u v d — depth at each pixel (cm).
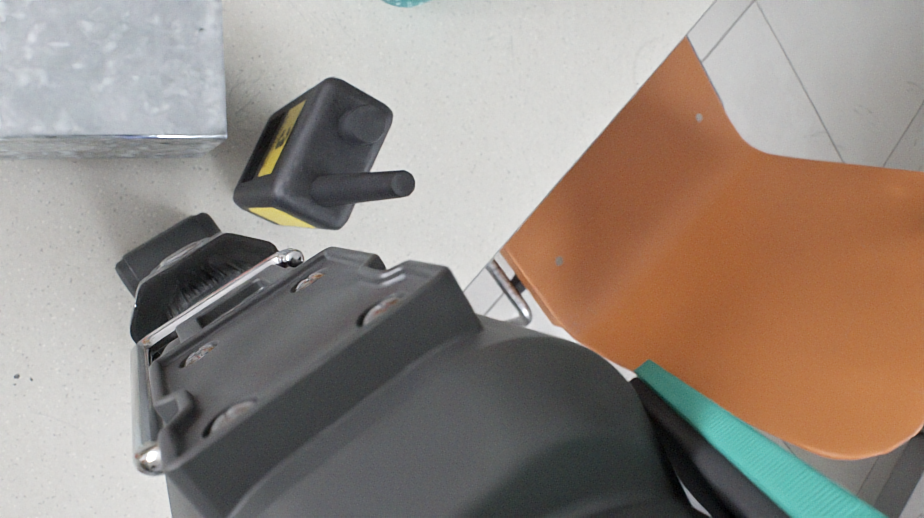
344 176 23.0
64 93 22.9
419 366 5.1
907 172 77.2
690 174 90.5
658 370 6.2
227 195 35.8
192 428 5.3
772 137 162.9
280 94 36.7
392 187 18.9
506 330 5.5
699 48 150.1
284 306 7.3
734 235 83.9
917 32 190.5
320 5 37.4
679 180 89.8
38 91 22.6
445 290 5.3
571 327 82.0
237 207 36.0
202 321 10.1
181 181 34.7
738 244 82.4
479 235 42.9
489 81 42.6
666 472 5.3
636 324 80.4
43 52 22.6
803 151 168.7
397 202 40.2
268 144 31.3
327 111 26.2
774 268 76.8
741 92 157.0
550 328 135.6
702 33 150.3
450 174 41.7
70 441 32.9
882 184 77.9
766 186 87.8
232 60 35.5
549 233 80.9
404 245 40.6
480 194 42.8
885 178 78.4
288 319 6.7
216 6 25.1
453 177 41.8
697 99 90.7
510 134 43.5
